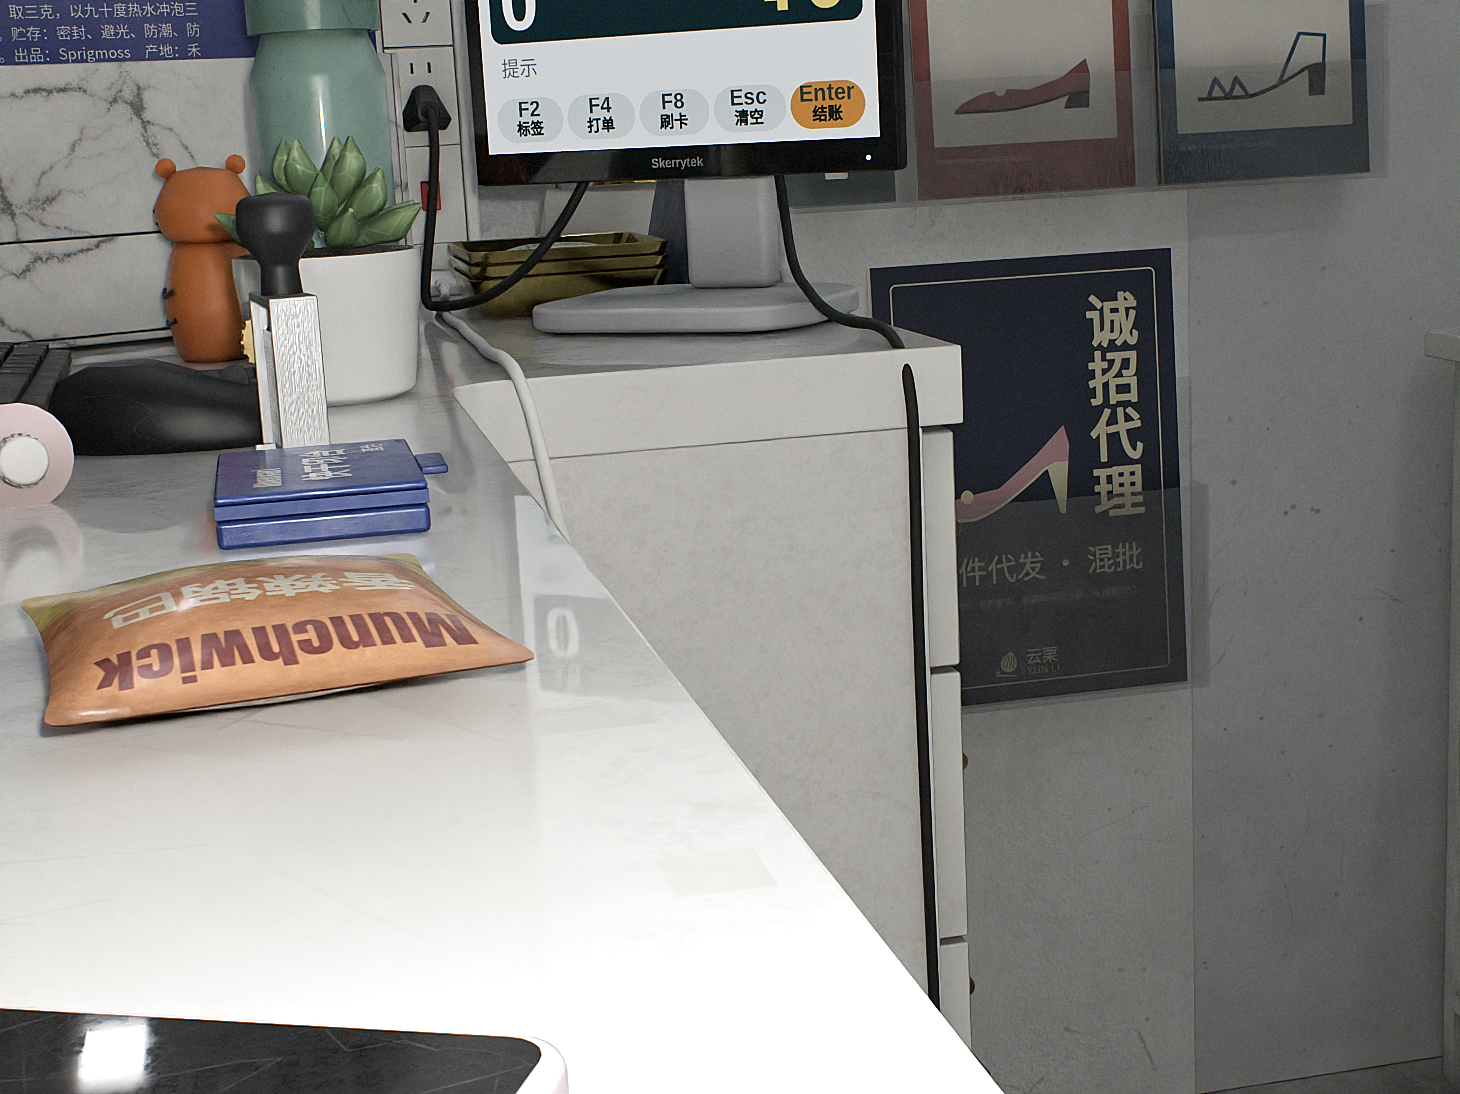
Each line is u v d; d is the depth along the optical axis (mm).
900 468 1074
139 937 329
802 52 1175
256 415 845
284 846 368
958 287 1969
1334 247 2048
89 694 427
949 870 1133
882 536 1078
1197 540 2073
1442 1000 2232
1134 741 2098
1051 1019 2134
